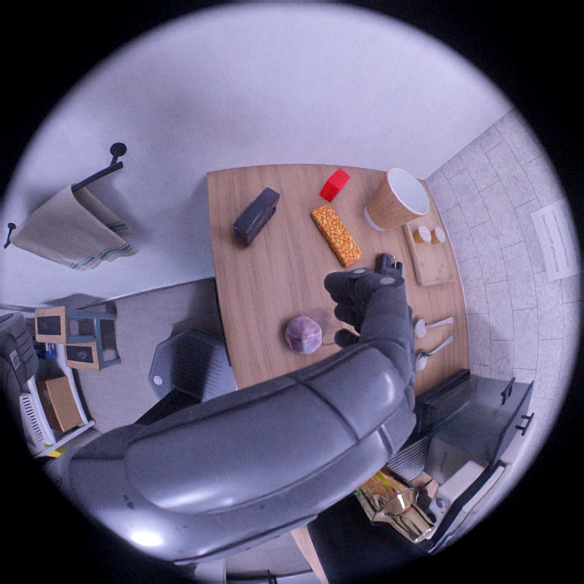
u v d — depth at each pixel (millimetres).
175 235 540
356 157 351
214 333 1135
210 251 749
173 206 398
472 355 373
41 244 189
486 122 145
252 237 307
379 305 54
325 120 244
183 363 853
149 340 1053
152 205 363
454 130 213
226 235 312
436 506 112
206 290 1158
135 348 1025
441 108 168
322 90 180
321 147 315
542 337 154
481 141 198
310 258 331
